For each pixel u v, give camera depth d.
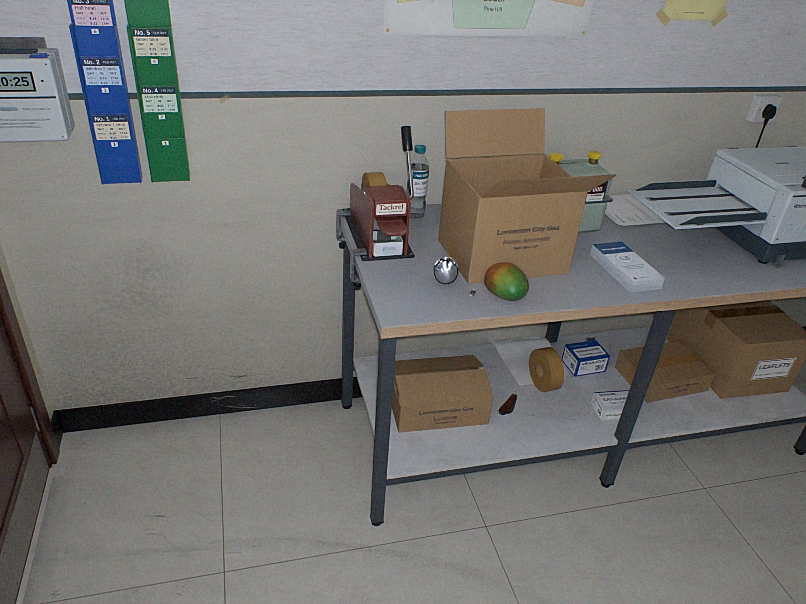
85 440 2.252
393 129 1.957
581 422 2.155
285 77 1.799
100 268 1.980
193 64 1.724
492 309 1.634
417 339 2.438
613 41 1.969
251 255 2.078
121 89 1.693
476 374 2.101
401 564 1.924
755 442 2.440
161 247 1.990
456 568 1.924
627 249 1.870
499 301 1.666
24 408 1.942
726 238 2.046
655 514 2.133
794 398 2.323
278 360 2.337
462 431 2.087
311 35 1.754
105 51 1.648
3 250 1.878
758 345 2.177
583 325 2.604
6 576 1.694
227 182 1.925
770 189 1.848
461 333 2.473
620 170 2.235
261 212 2.004
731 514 2.151
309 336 2.310
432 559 1.944
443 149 2.033
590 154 1.956
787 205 1.799
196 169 1.882
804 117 2.296
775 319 2.303
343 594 1.834
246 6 1.678
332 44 1.780
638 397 1.982
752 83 2.168
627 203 2.207
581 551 1.998
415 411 2.025
